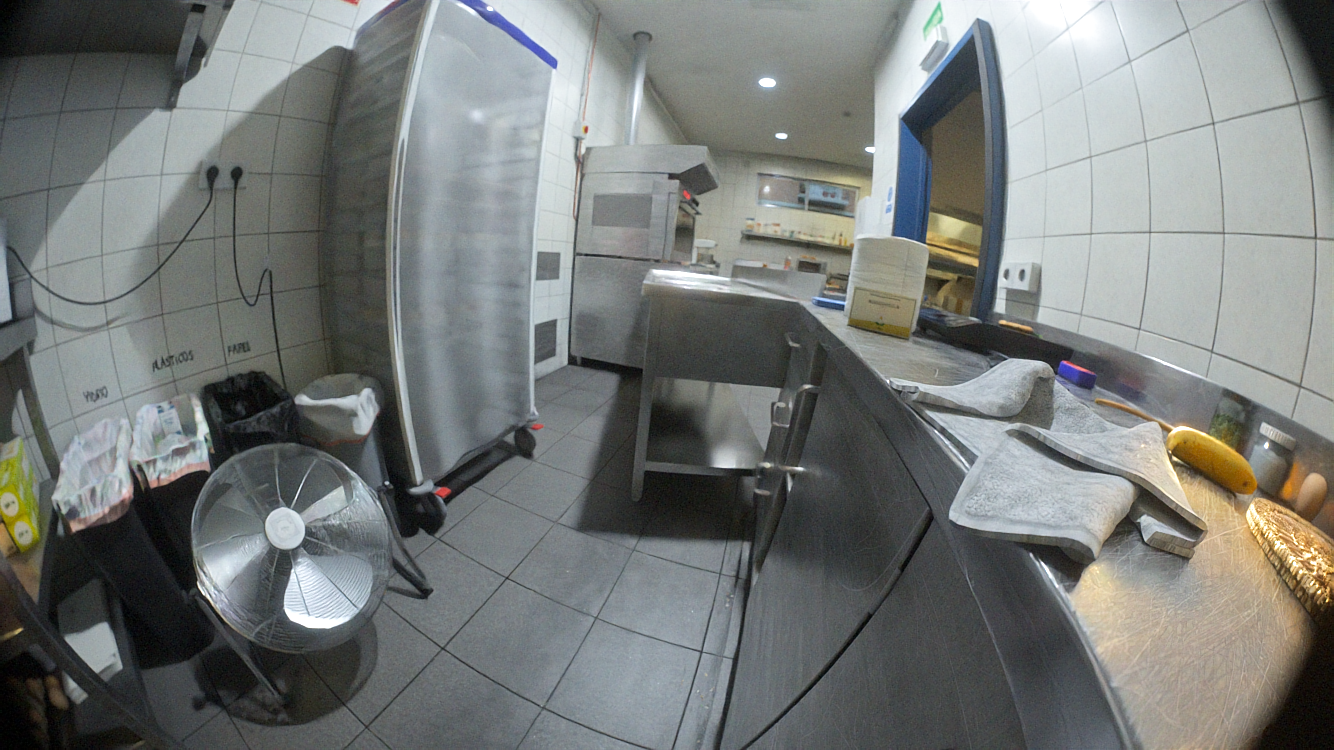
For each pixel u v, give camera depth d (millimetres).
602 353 2763
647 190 2357
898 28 1396
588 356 2809
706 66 2827
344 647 505
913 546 175
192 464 342
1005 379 196
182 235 411
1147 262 225
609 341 2719
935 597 128
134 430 253
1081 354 428
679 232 3048
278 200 706
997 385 199
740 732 338
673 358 1165
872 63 1981
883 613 174
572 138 2287
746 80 2985
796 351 990
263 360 763
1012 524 82
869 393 304
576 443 1728
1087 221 396
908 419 211
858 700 145
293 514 450
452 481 1285
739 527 1229
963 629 95
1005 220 759
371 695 421
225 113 411
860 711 135
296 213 786
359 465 793
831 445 438
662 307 1121
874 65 1996
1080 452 98
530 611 798
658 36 2377
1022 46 442
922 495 167
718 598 907
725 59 2639
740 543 1145
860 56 2043
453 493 1216
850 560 265
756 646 486
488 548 993
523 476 1406
